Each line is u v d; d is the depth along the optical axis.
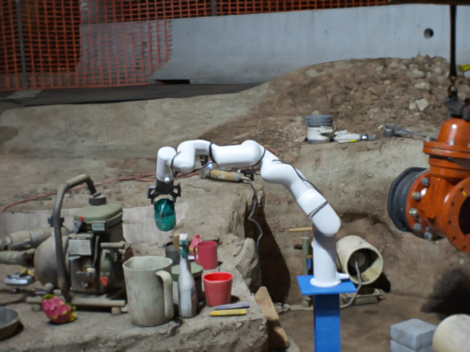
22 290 2.917
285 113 6.647
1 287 2.966
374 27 8.398
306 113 6.505
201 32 9.624
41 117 6.871
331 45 8.684
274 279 5.441
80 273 2.603
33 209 4.222
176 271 2.694
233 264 3.136
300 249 5.480
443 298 5.449
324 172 5.471
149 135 6.752
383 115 6.229
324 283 3.188
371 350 4.617
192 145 3.174
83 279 2.686
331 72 7.175
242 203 4.490
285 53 9.004
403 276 5.547
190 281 2.541
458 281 5.432
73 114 6.930
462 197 4.011
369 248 5.571
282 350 3.595
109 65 9.851
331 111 6.417
